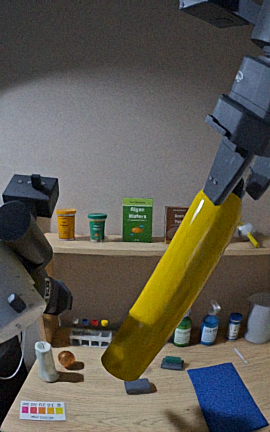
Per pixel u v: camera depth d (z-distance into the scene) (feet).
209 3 0.573
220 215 0.707
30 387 1.674
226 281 2.715
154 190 2.611
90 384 1.832
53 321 2.581
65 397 1.628
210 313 2.412
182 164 2.572
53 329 2.556
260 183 0.758
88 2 2.336
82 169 2.601
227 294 2.734
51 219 2.672
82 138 2.561
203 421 1.359
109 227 2.667
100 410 1.520
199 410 1.489
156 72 2.454
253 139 0.499
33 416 1.334
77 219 2.665
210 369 1.980
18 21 2.372
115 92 2.493
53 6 2.344
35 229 0.666
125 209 2.319
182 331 2.387
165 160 2.571
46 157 2.592
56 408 1.474
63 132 2.557
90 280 2.745
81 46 2.426
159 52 2.421
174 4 2.320
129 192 2.619
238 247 2.158
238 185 0.728
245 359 2.083
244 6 0.521
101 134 2.553
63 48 2.431
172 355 2.289
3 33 2.395
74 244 2.217
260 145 0.500
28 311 0.561
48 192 1.017
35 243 0.693
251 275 2.701
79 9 2.352
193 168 2.574
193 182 2.591
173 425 1.353
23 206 0.634
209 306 2.756
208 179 0.696
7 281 0.572
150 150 2.562
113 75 2.469
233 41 2.367
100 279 2.740
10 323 0.523
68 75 2.475
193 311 2.767
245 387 1.663
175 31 2.377
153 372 2.029
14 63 2.456
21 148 2.585
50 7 2.346
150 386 1.754
